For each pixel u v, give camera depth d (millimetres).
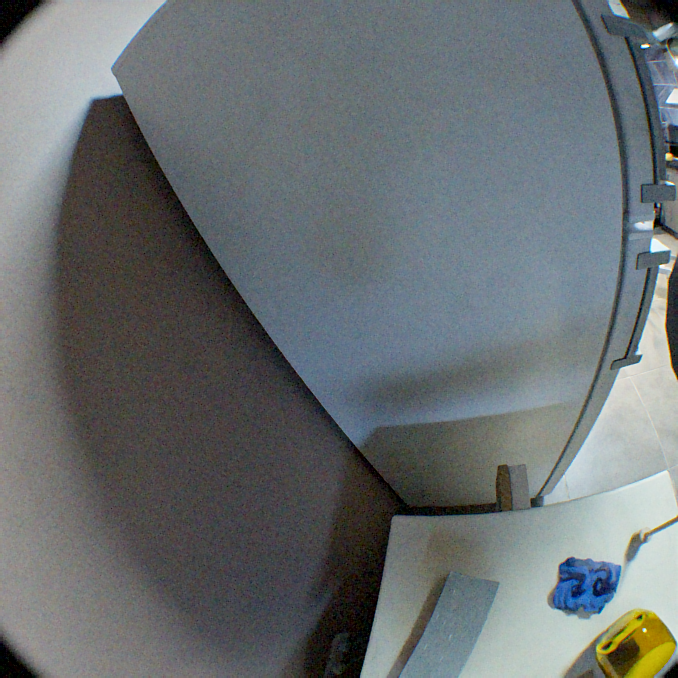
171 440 293
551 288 290
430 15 116
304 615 388
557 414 454
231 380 417
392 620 202
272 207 304
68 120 138
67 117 134
